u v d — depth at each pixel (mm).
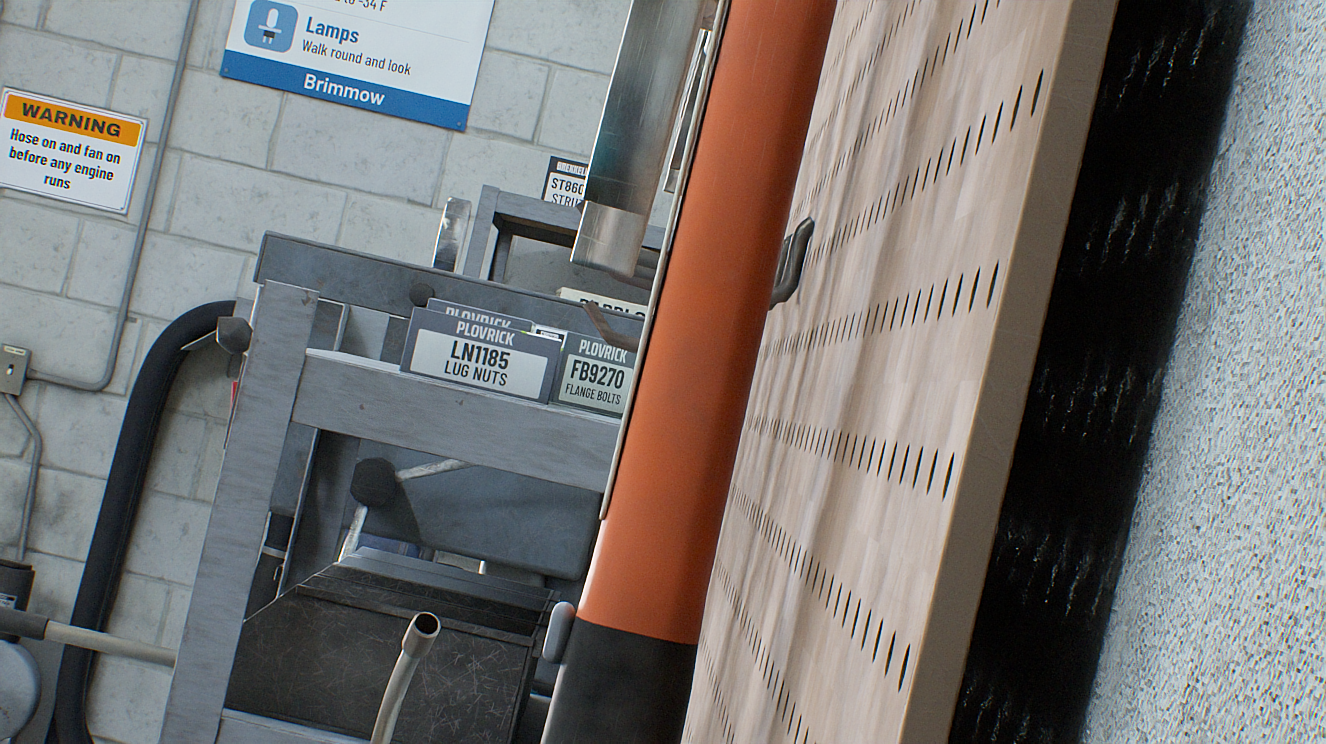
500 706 2390
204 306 8540
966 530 454
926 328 565
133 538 8746
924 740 454
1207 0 504
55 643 8731
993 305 462
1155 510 444
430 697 2390
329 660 2390
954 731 610
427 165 8752
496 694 2390
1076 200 610
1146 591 436
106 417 8748
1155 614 425
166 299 8749
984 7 601
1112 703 443
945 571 454
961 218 546
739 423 753
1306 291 375
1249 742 350
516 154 8752
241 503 2338
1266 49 440
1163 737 400
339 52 8745
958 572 454
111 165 8746
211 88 8751
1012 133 492
